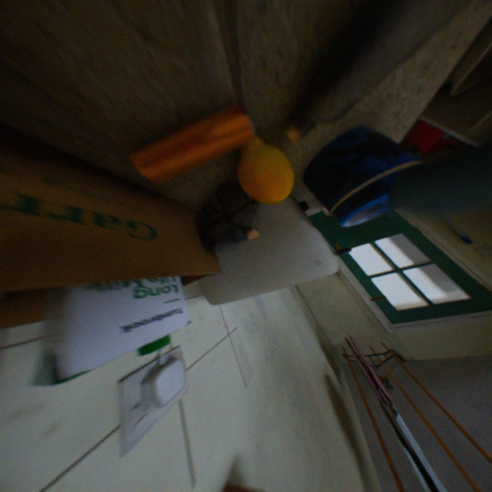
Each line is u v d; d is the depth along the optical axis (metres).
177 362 0.204
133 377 0.176
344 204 0.155
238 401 0.282
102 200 0.100
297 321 0.941
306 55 0.087
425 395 0.892
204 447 0.201
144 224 0.117
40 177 0.078
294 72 0.093
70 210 0.081
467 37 0.102
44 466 0.114
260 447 0.274
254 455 0.257
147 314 0.125
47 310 0.108
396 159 0.125
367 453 0.690
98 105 0.082
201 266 0.147
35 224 0.067
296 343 0.715
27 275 0.057
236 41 0.058
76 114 0.083
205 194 0.179
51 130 0.086
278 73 0.091
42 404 0.127
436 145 1.182
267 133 0.127
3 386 0.118
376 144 0.135
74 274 0.068
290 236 0.181
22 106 0.057
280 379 0.443
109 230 0.092
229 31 0.059
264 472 0.255
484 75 0.775
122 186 0.121
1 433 0.109
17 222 0.063
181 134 0.094
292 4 0.069
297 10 0.071
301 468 0.325
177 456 0.176
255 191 0.136
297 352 0.664
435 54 0.106
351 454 0.554
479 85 0.813
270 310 0.674
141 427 0.160
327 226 1.684
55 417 0.128
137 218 0.115
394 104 0.135
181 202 0.180
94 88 0.076
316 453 0.393
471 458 0.607
